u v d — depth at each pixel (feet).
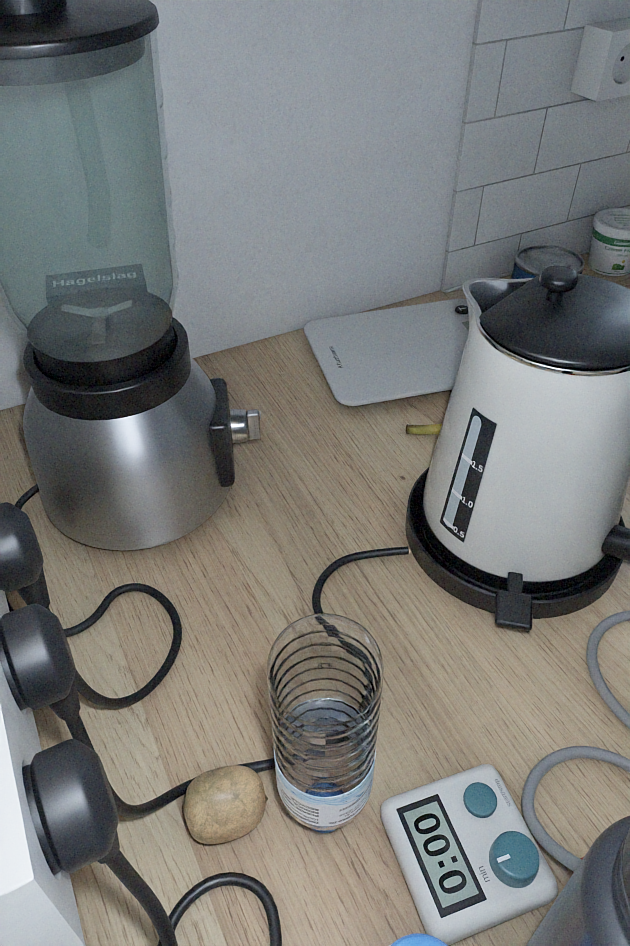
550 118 2.762
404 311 2.833
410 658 1.743
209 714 1.640
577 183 3.031
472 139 2.657
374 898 1.365
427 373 2.521
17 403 2.504
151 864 1.411
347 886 1.380
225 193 2.381
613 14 2.610
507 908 1.293
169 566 1.961
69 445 1.761
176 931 1.328
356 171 2.554
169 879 1.391
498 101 2.609
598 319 1.495
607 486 1.633
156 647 1.772
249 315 2.719
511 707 1.648
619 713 1.614
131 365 1.698
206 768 1.548
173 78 2.097
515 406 1.521
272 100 2.266
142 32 1.289
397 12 2.279
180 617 1.837
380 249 2.811
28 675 0.897
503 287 1.709
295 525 2.070
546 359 1.432
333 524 2.071
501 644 1.771
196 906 1.357
